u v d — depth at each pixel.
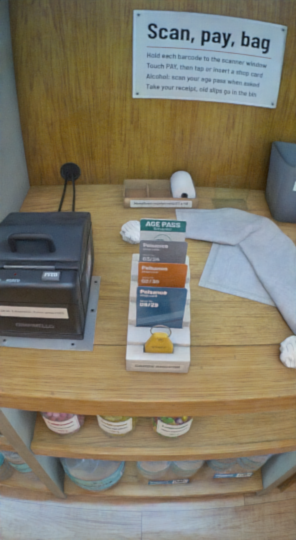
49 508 1.031
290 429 0.743
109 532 0.981
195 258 0.571
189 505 1.053
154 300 0.404
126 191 0.702
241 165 0.690
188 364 0.413
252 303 0.506
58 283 0.392
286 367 0.429
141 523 1.007
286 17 0.479
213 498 1.068
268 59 0.535
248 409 0.419
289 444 0.705
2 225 0.451
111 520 1.013
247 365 0.433
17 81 0.572
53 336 0.450
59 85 0.583
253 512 1.019
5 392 0.400
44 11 0.485
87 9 0.487
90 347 0.449
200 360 0.439
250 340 0.460
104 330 0.470
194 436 0.743
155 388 0.411
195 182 0.721
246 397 0.401
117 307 0.498
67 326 0.435
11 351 0.442
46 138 0.654
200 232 0.600
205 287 0.527
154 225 0.432
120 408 0.412
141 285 0.426
